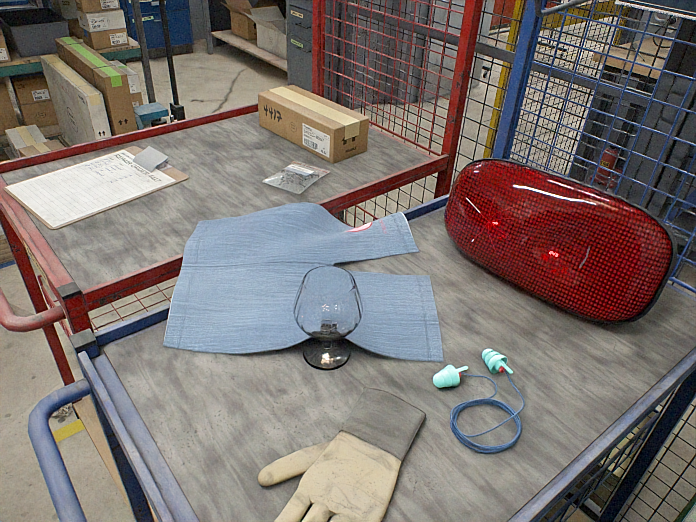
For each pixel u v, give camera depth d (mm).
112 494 1583
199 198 1139
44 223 1030
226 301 862
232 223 1050
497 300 913
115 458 895
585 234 864
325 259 957
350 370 771
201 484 620
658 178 1038
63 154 1256
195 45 5380
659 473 1724
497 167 962
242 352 781
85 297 851
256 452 657
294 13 3861
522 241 921
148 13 4701
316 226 1075
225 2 5213
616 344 840
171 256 970
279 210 1069
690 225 2598
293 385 744
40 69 3075
